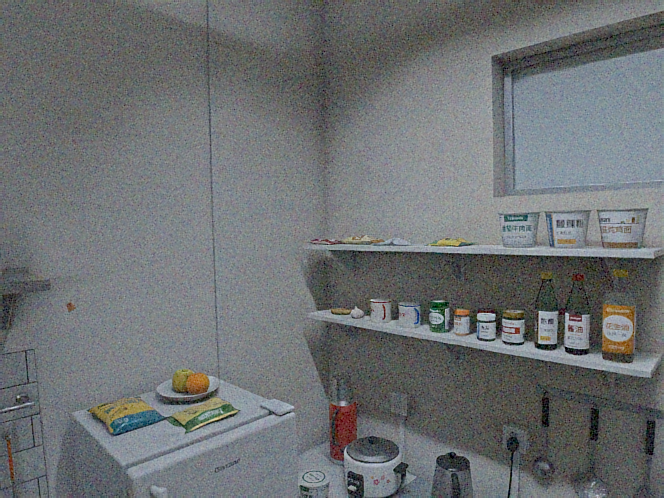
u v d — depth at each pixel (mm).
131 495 996
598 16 1291
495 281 1578
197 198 1670
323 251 2157
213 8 1674
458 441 1716
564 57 1467
